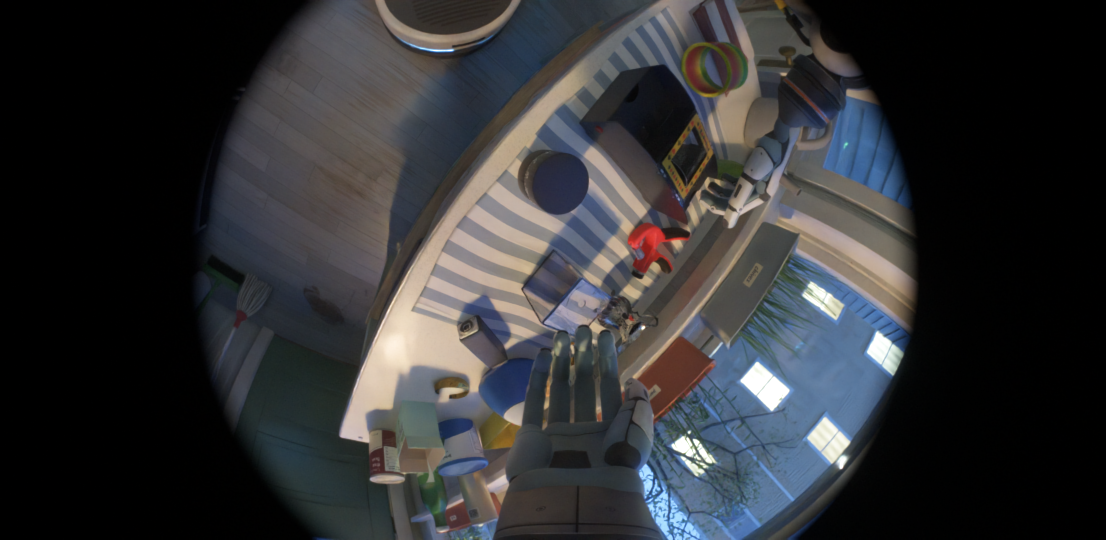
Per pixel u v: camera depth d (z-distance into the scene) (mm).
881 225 191
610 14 818
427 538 569
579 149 269
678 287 507
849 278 264
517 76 870
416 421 326
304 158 610
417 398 360
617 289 441
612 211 341
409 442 278
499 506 505
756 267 343
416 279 260
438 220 251
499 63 805
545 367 159
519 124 226
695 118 206
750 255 361
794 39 310
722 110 335
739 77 210
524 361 400
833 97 79
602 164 293
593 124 224
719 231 486
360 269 973
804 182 355
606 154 287
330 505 428
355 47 495
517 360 397
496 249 290
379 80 627
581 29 831
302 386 778
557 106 231
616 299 381
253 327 683
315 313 923
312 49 393
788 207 367
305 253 782
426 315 288
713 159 261
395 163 841
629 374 415
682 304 472
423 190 960
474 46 643
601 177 303
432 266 263
